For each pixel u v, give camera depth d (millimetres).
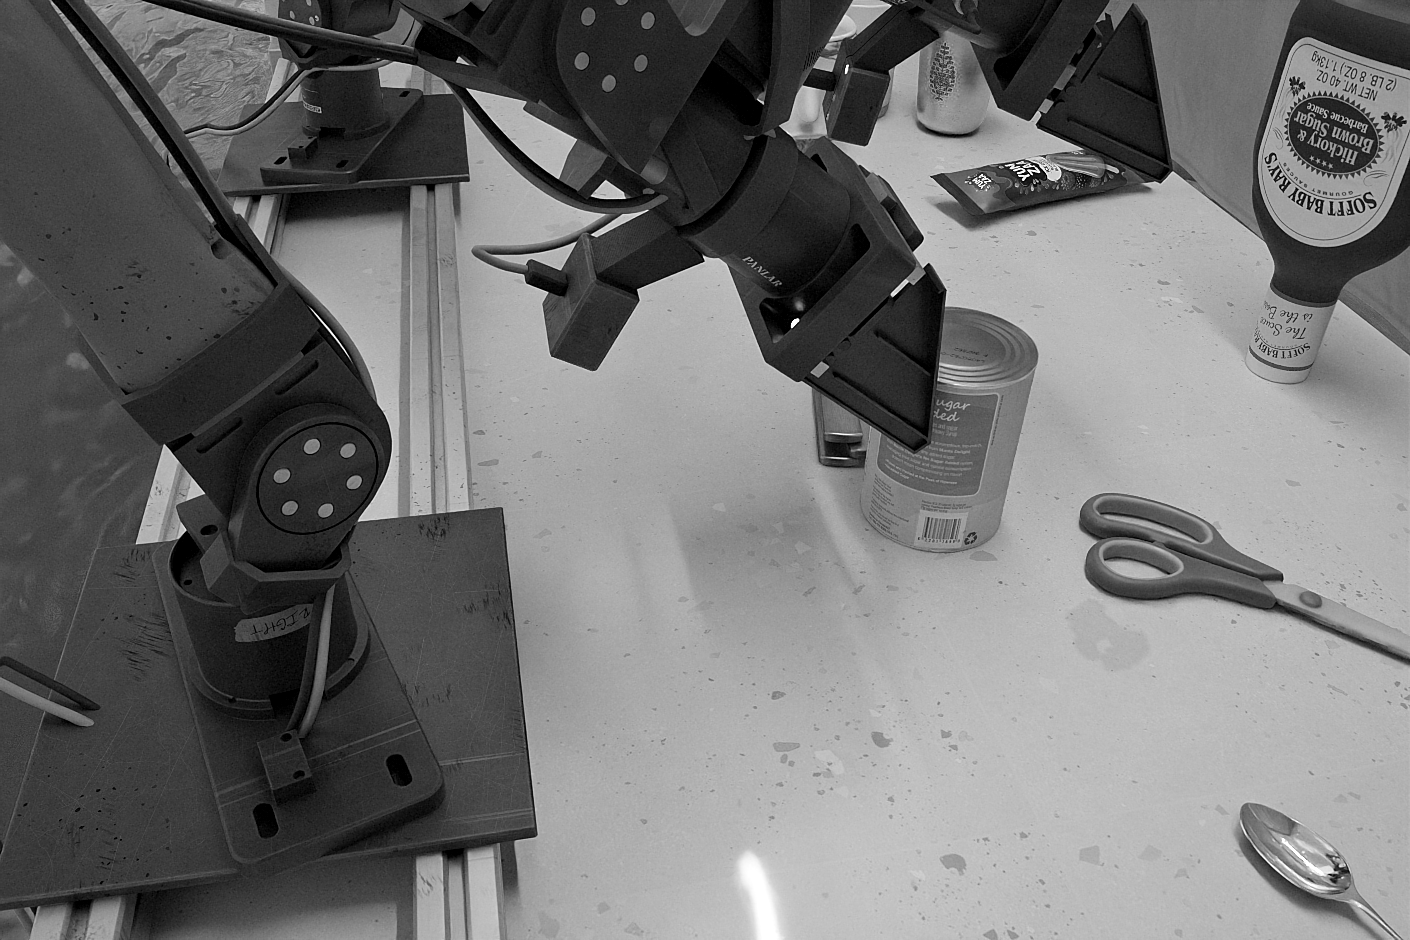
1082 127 594
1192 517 605
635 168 409
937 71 1026
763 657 532
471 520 548
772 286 495
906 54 602
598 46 374
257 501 375
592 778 475
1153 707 513
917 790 474
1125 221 929
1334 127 635
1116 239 901
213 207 387
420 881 400
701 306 794
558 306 504
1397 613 566
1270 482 651
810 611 557
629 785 473
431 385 655
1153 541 593
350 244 857
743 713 505
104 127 302
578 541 594
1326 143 642
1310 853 449
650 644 537
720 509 618
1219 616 562
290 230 873
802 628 548
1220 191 961
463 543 535
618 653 532
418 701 458
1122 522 600
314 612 409
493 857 409
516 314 779
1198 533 603
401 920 420
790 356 483
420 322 707
